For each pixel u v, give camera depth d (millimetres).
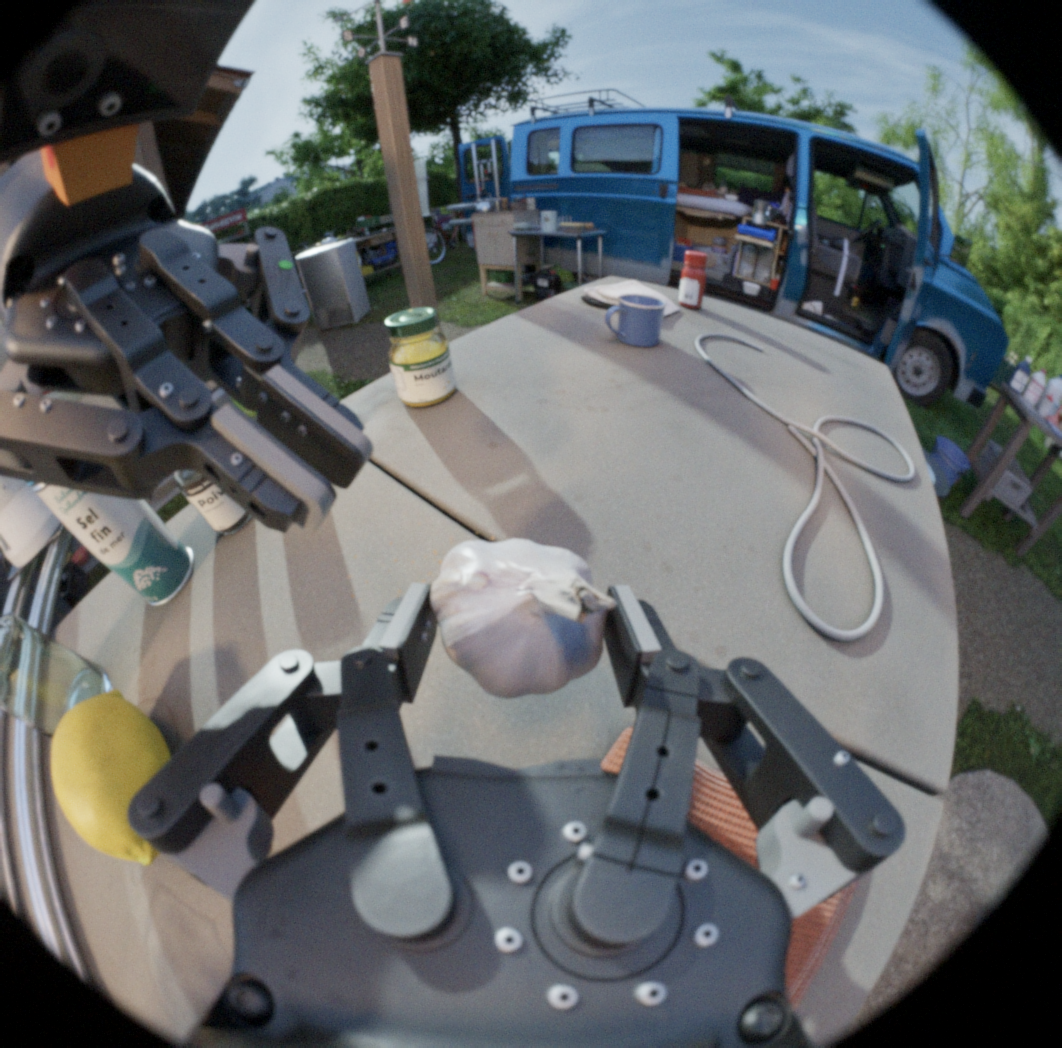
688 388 344
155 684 152
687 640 168
